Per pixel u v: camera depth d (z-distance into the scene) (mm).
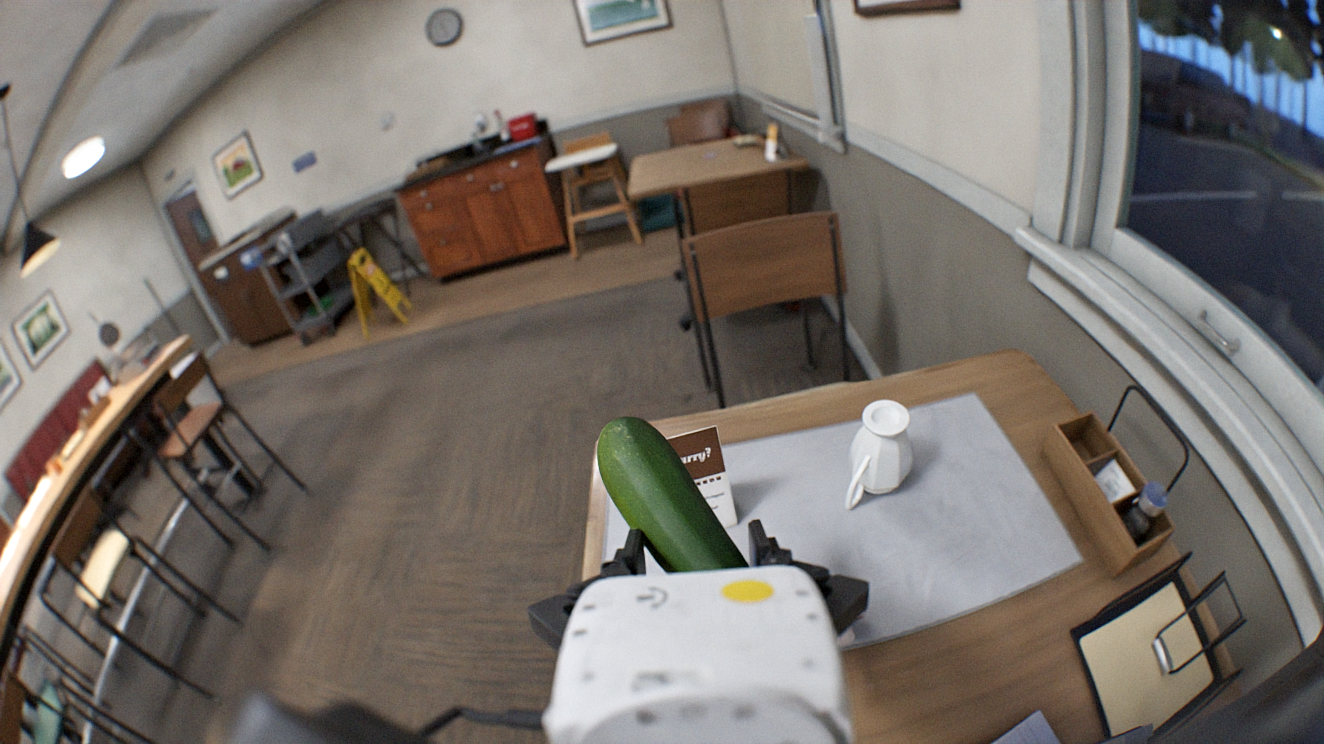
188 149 2988
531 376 2276
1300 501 120
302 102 3007
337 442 2145
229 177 3255
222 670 1004
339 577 1411
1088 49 381
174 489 2048
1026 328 732
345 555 1502
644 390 2011
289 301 3515
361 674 1071
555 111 3320
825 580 194
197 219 3962
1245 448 215
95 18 583
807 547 504
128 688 751
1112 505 353
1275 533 155
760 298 1099
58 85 660
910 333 1317
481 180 3127
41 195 1284
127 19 761
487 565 1407
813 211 2133
